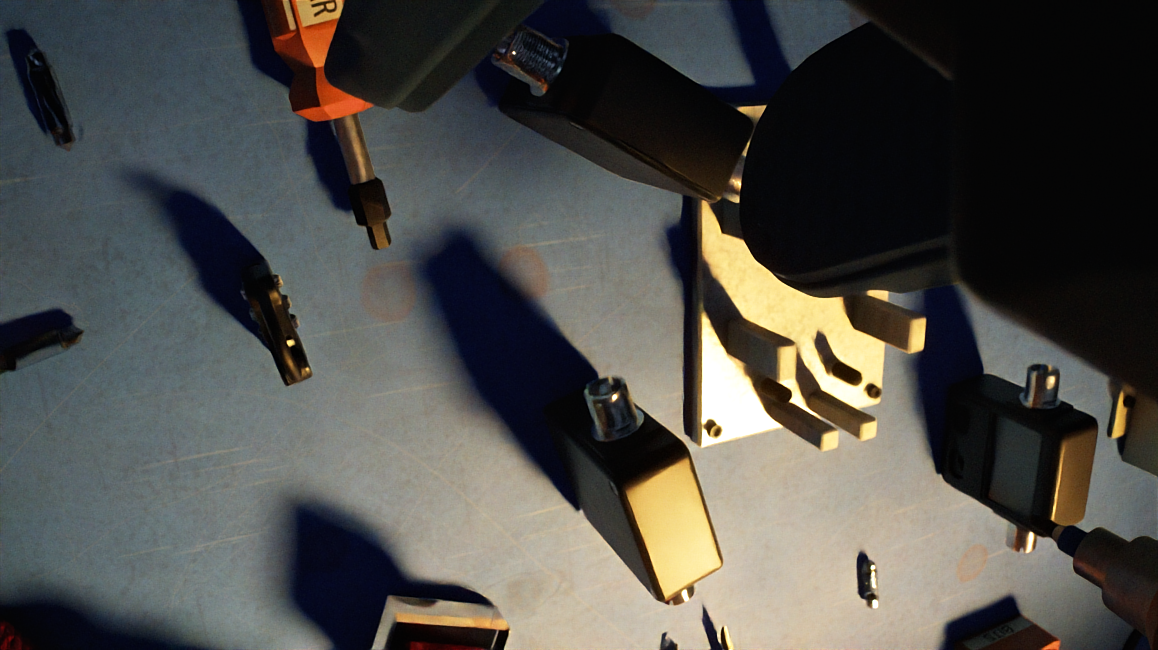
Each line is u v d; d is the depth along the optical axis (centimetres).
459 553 35.7
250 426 30.9
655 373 37.0
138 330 28.5
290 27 25.4
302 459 32.0
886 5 5.4
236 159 28.2
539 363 34.7
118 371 28.5
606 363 35.9
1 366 26.3
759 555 42.3
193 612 31.9
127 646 31.2
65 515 29.1
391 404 32.8
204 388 29.9
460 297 32.7
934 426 44.8
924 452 45.0
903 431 43.9
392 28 7.7
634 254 35.0
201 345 29.4
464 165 31.3
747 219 13.0
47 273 26.8
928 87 10.5
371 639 35.2
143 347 28.7
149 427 29.5
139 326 28.4
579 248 34.0
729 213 34.6
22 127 25.4
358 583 34.3
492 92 31.0
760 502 41.4
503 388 34.4
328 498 32.8
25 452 28.0
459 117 30.8
